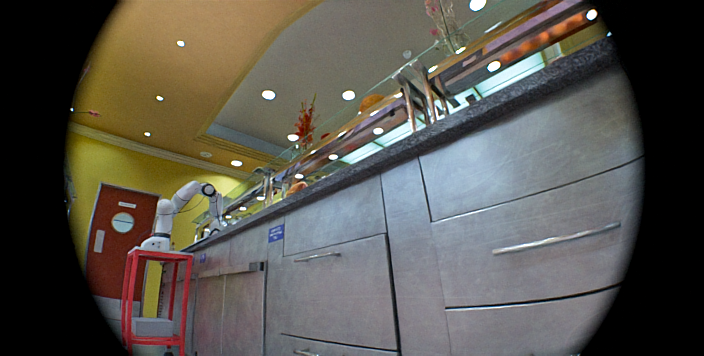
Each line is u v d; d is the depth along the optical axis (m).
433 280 0.540
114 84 2.772
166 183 4.210
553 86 0.440
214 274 1.354
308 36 2.991
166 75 2.800
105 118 3.313
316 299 0.768
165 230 1.715
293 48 3.131
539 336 0.365
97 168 3.455
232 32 2.420
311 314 0.766
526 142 0.476
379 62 3.440
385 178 0.714
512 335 0.395
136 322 1.318
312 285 0.798
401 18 2.848
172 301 1.749
